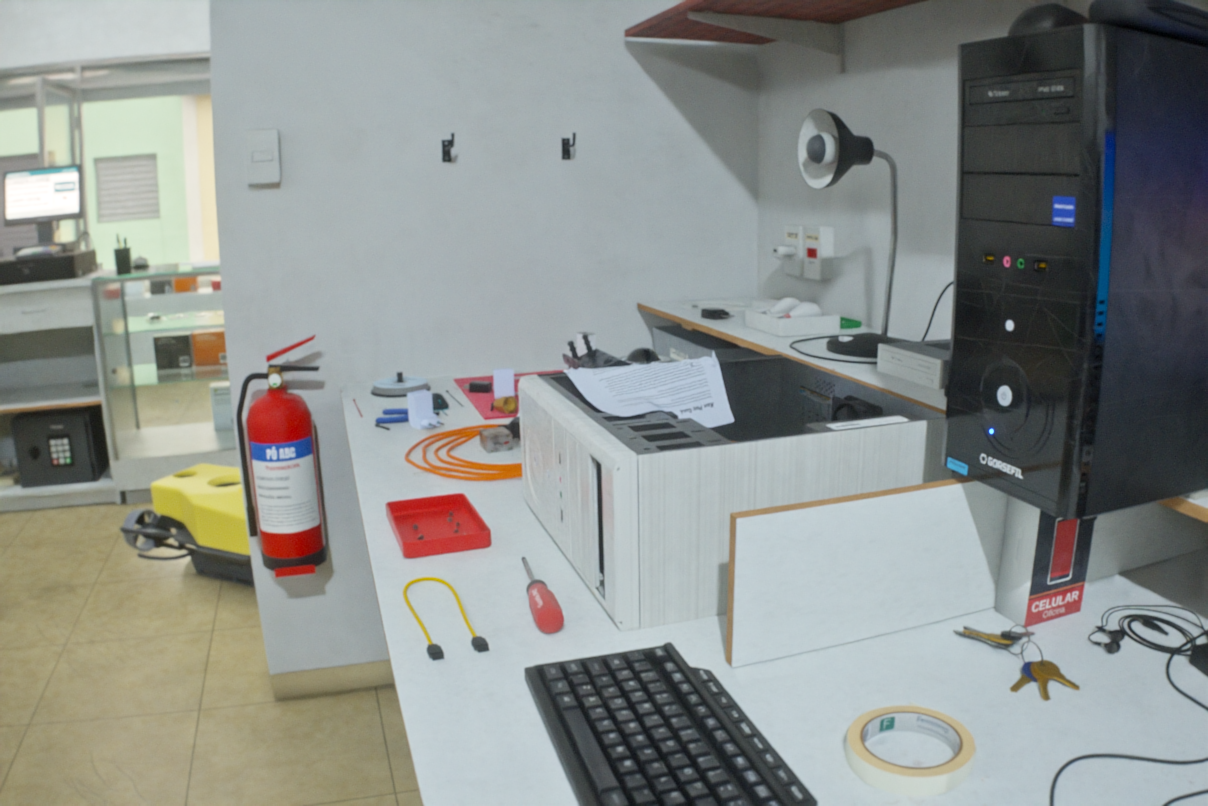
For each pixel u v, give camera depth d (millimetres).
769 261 2268
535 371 2166
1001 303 774
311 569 1943
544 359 2203
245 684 2212
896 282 1770
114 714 2025
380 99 1946
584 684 760
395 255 2035
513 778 661
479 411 1771
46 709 2014
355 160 1959
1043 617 874
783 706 754
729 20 1754
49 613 2535
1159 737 661
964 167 801
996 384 789
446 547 1087
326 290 2000
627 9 2079
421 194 2024
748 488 905
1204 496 789
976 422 821
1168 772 614
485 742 707
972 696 752
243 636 2469
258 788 1792
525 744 705
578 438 960
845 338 1536
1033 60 696
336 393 2057
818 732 713
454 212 2057
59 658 2271
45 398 3476
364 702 2156
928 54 1585
